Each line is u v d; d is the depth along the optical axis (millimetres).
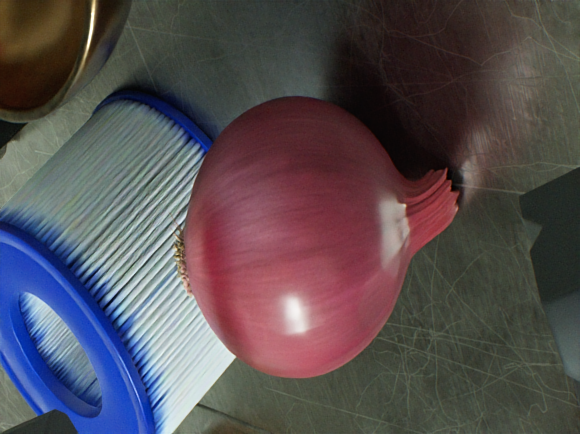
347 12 407
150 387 483
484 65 377
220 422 621
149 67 506
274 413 577
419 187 408
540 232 111
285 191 389
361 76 418
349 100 429
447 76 390
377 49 406
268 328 398
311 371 411
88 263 475
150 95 514
